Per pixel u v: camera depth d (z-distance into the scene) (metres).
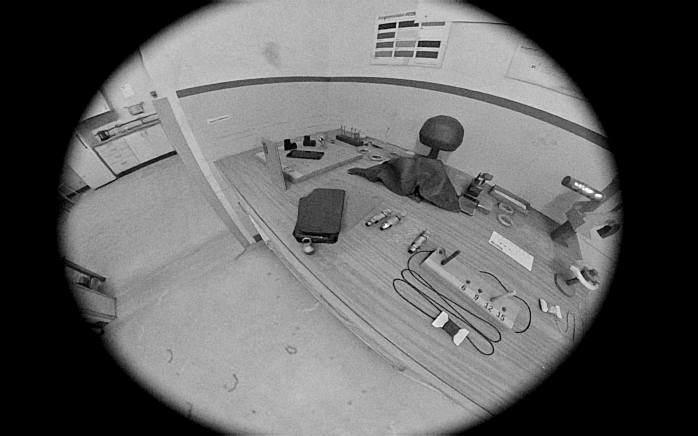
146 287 0.895
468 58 0.353
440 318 0.222
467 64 0.369
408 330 0.217
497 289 0.257
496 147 0.478
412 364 0.178
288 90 0.722
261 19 0.391
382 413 0.496
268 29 0.439
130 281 0.898
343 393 0.584
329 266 0.303
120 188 1.937
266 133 0.822
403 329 0.219
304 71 0.689
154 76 0.334
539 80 0.257
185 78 0.410
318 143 0.709
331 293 0.265
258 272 1.115
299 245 0.336
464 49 0.339
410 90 0.572
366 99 0.742
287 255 0.318
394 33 0.430
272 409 0.494
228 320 0.840
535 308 0.215
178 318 0.787
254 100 0.657
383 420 0.467
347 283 0.279
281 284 1.061
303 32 0.522
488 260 0.309
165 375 0.508
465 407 0.123
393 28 0.416
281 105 0.761
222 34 0.365
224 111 0.606
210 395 0.493
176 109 0.467
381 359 0.724
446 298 0.252
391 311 0.242
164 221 1.424
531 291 0.243
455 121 0.459
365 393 0.583
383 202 0.445
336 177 0.531
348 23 0.495
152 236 1.265
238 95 0.594
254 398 0.526
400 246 0.340
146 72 1.702
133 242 1.183
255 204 0.425
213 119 0.598
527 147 0.397
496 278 0.274
